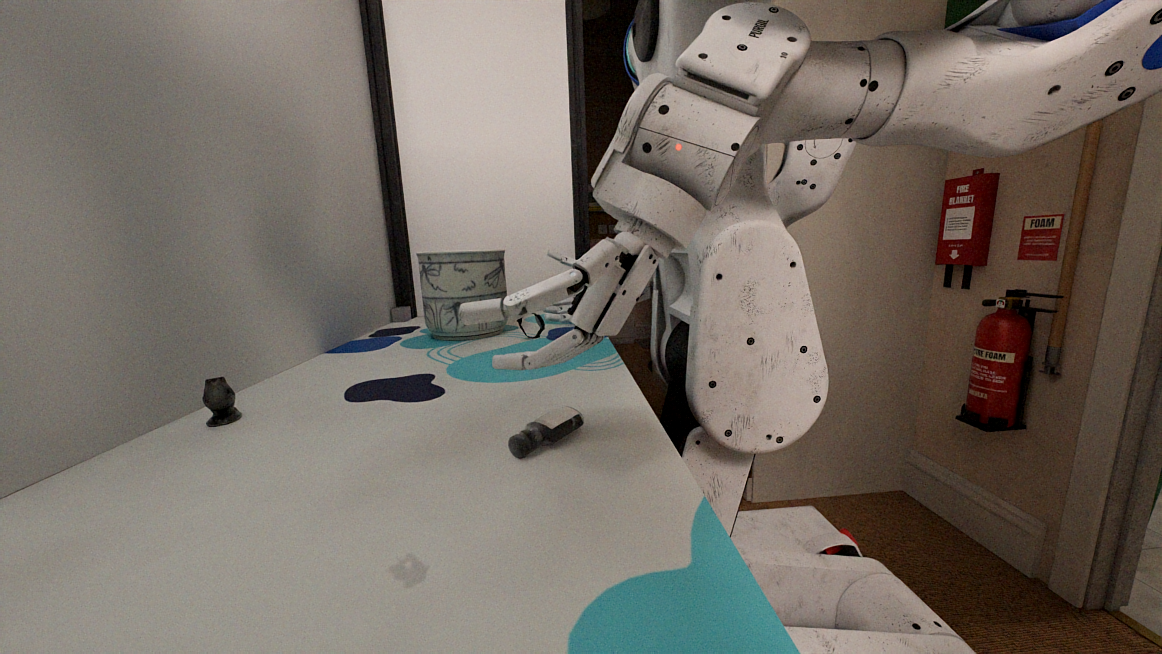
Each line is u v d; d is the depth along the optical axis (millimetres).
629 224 322
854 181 1303
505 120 1046
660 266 597
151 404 421
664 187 303
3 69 319
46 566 235
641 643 177
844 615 691
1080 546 1013
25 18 334
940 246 1308
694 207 310
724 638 178
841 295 1369
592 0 2285
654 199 304
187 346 465
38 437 329
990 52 318
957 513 1320
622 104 3779
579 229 1070
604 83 3734
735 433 449
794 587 696
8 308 315
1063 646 934
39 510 290
